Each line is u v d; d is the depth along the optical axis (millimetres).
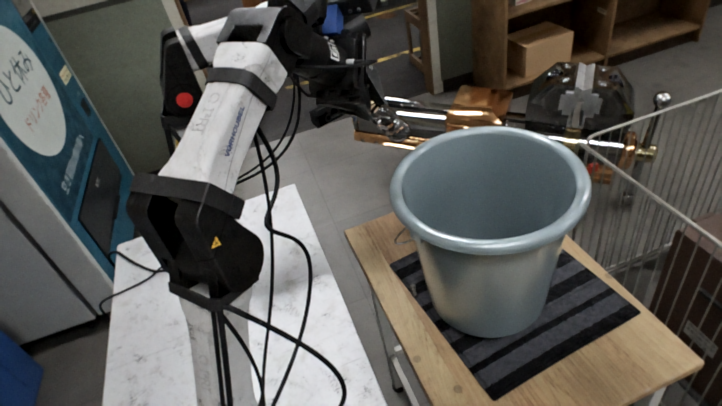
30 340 1756
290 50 522
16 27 1682
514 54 2614
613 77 1631
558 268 889
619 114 1595
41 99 1684
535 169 785
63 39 2067
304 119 2859
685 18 2804
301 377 775
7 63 1532
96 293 1729
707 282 1132
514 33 2657
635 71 2651
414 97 2842
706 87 2418
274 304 902
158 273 1021
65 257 1606
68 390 1653
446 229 900
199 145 456
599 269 874
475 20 2583
